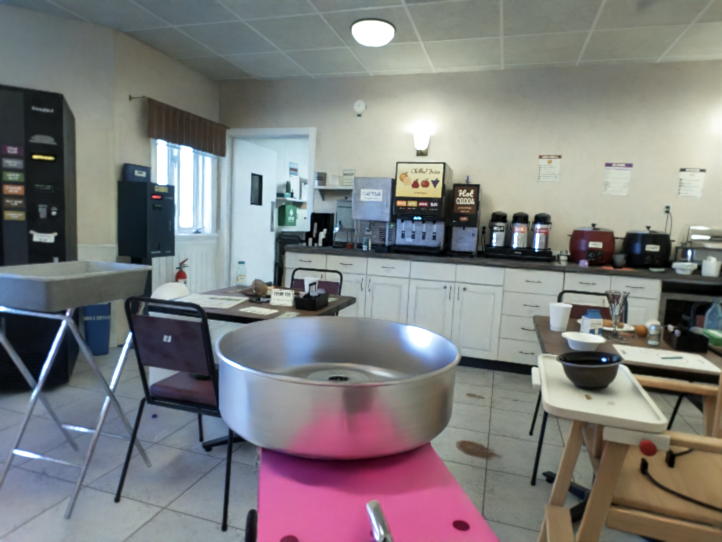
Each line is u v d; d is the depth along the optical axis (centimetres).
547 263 364.1
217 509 179.3
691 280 323.3
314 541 59.7
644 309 332.1
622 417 102.1
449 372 87.3
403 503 68.9
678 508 104.2
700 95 365.9
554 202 404.8
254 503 184.2
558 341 172.8
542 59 379.4
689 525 101.4
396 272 384.3
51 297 156.9
